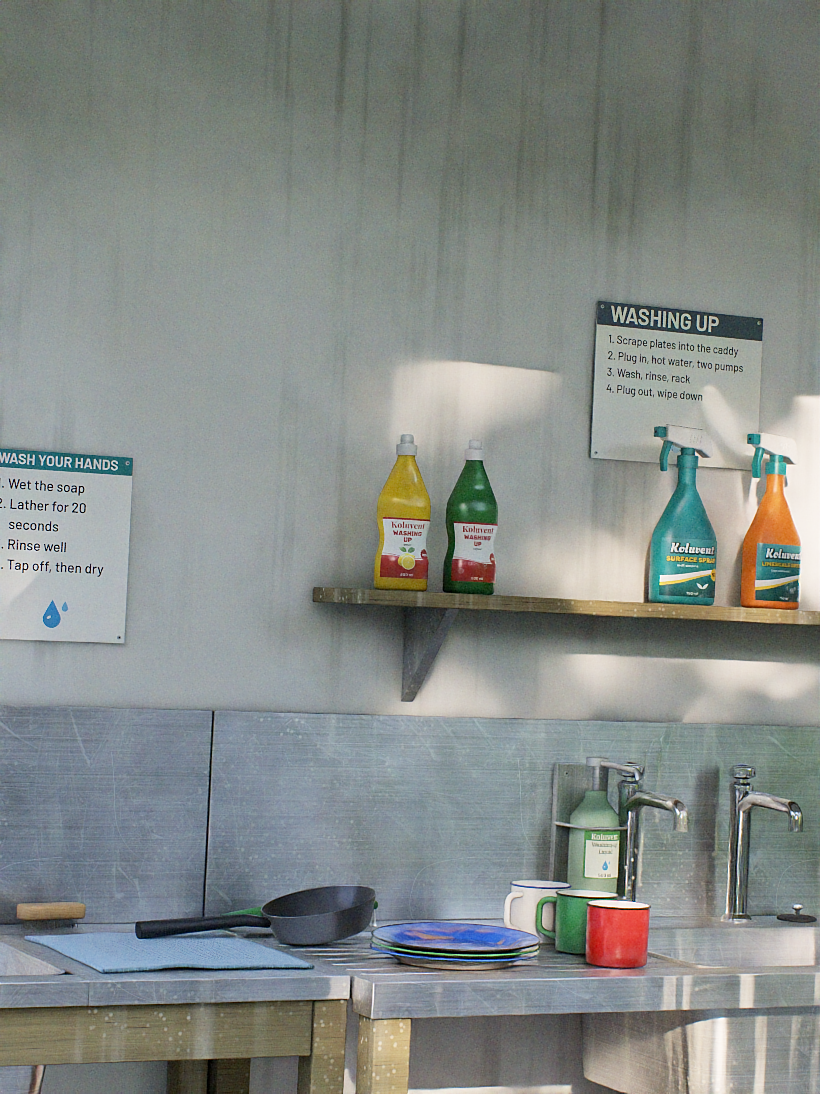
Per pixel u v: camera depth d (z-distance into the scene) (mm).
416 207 3841
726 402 4068
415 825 3823
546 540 3935
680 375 4032
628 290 3999
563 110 3949
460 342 3872
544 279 3934
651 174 4017
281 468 3746
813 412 4147
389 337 3821
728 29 4078
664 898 4009
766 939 3943
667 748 4012
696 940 3889
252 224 3727
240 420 3718
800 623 3930
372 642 3808
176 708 3675
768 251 4110
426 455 3847
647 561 4013
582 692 3962
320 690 3772
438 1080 3854
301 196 3760
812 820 4129
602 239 3979
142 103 3654
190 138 3686
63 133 3604
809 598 4143
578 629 3959
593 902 3493
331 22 3781
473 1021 3880
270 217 3739
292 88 3754
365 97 3805
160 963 3201
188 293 3684
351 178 3795
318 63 3772
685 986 3361
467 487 3761
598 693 3974
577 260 3959
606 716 3981
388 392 3820
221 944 3417
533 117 3927
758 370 4094
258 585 3730
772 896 4095
